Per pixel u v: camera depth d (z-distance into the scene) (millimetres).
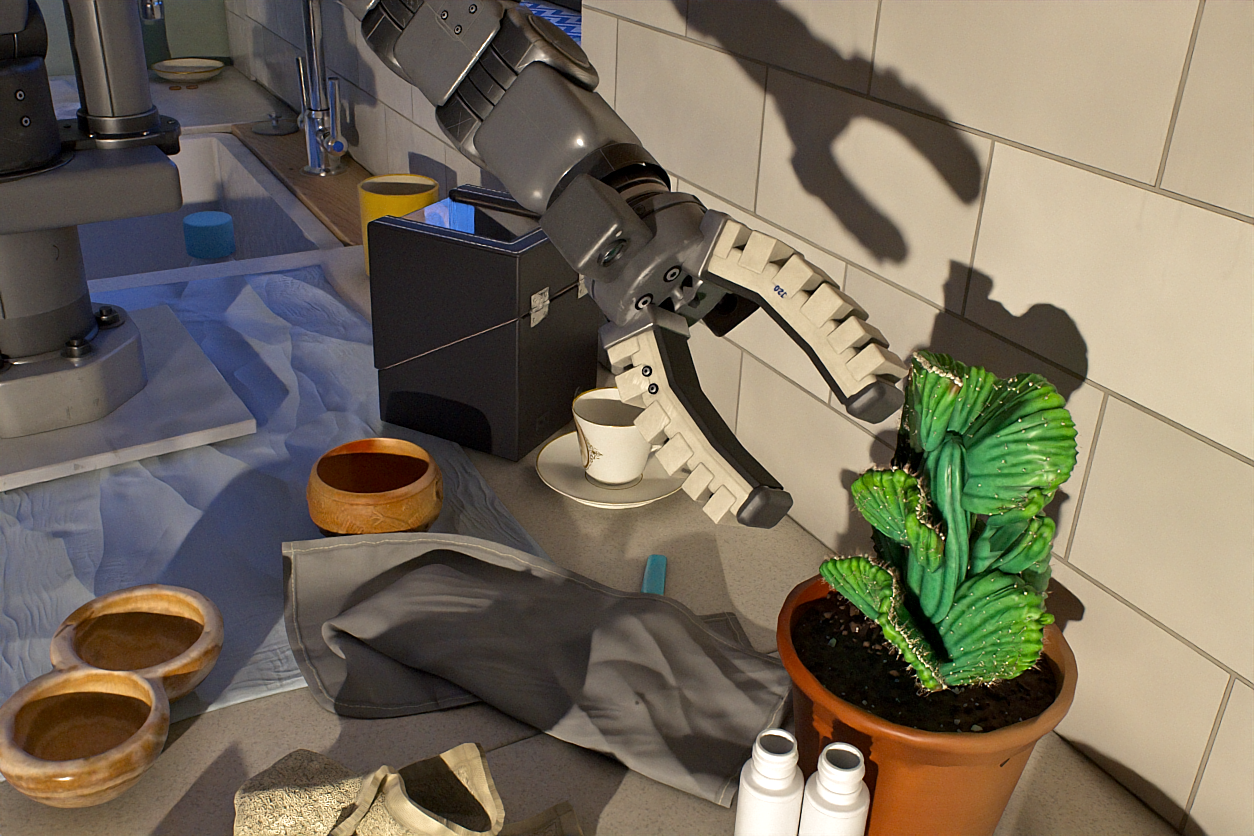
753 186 799
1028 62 577
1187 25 500
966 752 504
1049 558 521
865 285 717
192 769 603
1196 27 497
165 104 1878
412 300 879
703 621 726
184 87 1991
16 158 824
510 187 421
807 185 748
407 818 512
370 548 747
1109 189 550
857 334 353
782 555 796
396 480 820
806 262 368
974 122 615
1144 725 594
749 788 508
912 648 509
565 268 884
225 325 1103
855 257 720
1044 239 589
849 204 715
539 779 605
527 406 884
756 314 826
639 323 392
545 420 913
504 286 834
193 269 1234
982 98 607
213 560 765
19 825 567
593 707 634
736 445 386
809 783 511
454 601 704
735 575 773
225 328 1097
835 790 497
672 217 385
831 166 723
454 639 676
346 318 1125
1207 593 546
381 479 820
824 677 553
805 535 819
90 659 638
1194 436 536
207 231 1347
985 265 628
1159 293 537
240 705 647
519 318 846
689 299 404
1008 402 495
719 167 831
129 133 910
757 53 767
